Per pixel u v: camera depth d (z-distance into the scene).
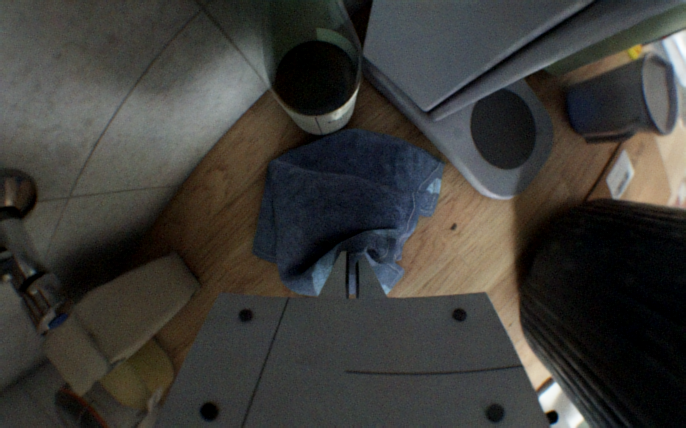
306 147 0.243
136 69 0.106
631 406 0.081
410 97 0.236
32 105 0.063
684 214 0.106
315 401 0.069
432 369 0.076
